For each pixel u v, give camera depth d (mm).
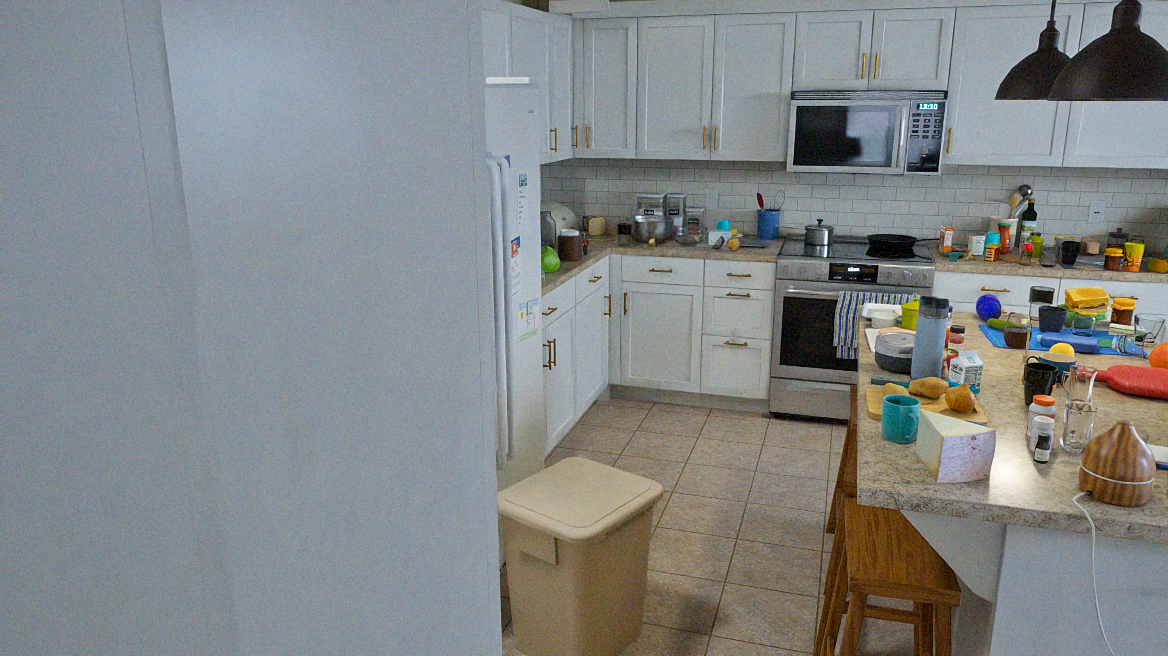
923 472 1850
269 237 271
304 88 282
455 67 386
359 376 328
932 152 4253
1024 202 4502
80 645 92
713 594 3010
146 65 104
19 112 81
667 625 2834
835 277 4294
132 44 102
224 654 127
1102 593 1707
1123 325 2911
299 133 281
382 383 345
